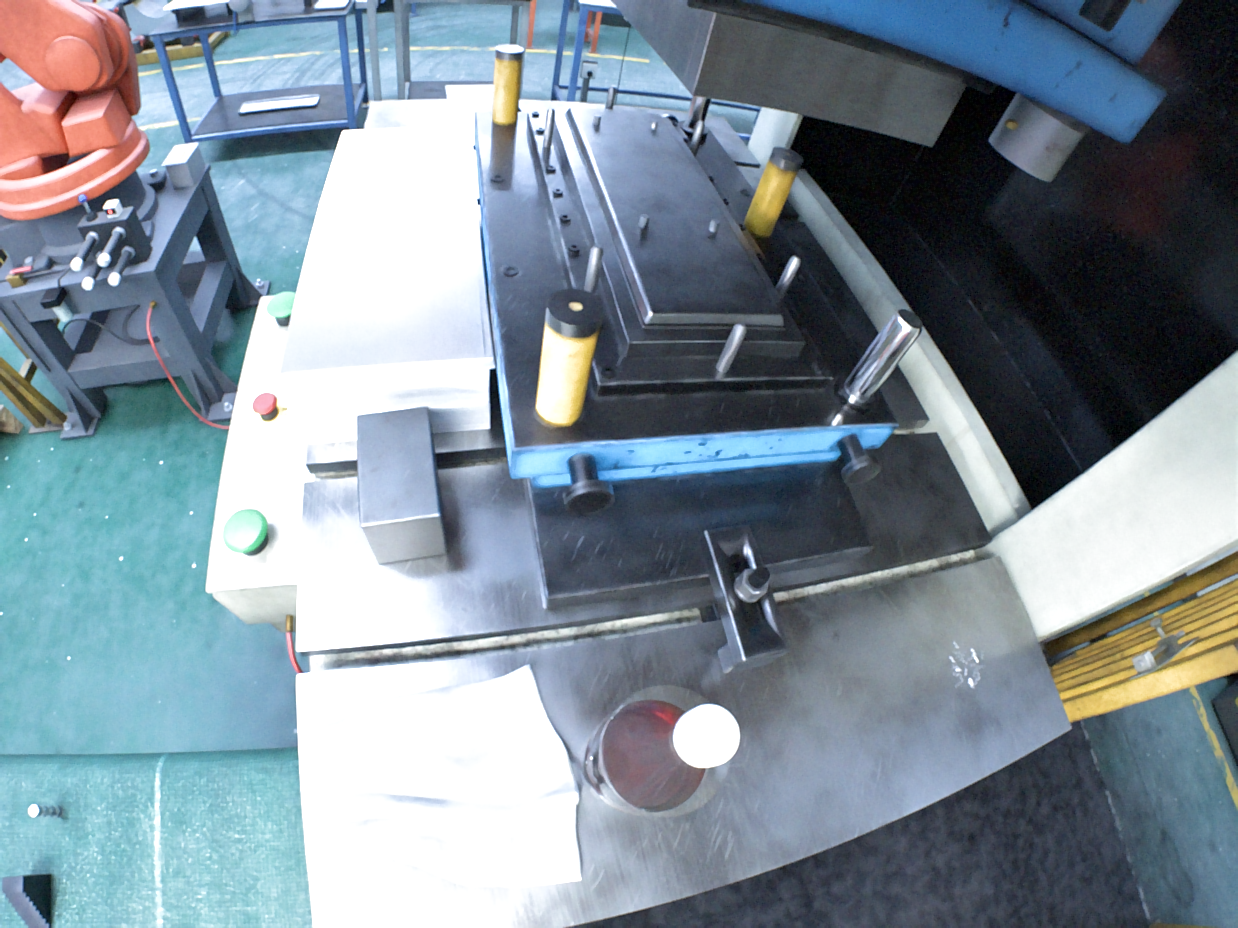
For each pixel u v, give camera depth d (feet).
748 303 1.716
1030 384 2.984
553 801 1.317
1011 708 1.750
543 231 2.026
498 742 1.440
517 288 1.827
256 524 2.065
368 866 1.222
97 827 1.599
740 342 1.581
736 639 1.572
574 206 2.043
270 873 1.701
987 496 2.339
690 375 1.653
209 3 6.324
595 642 1.669
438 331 1.763
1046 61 0.723
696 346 1.663
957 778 1.586
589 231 1.900
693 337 1.651
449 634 1.602
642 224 1.832
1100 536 1.696
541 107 3.541
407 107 3.303
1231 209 1.669
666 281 1.700
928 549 2.067
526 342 1.701
